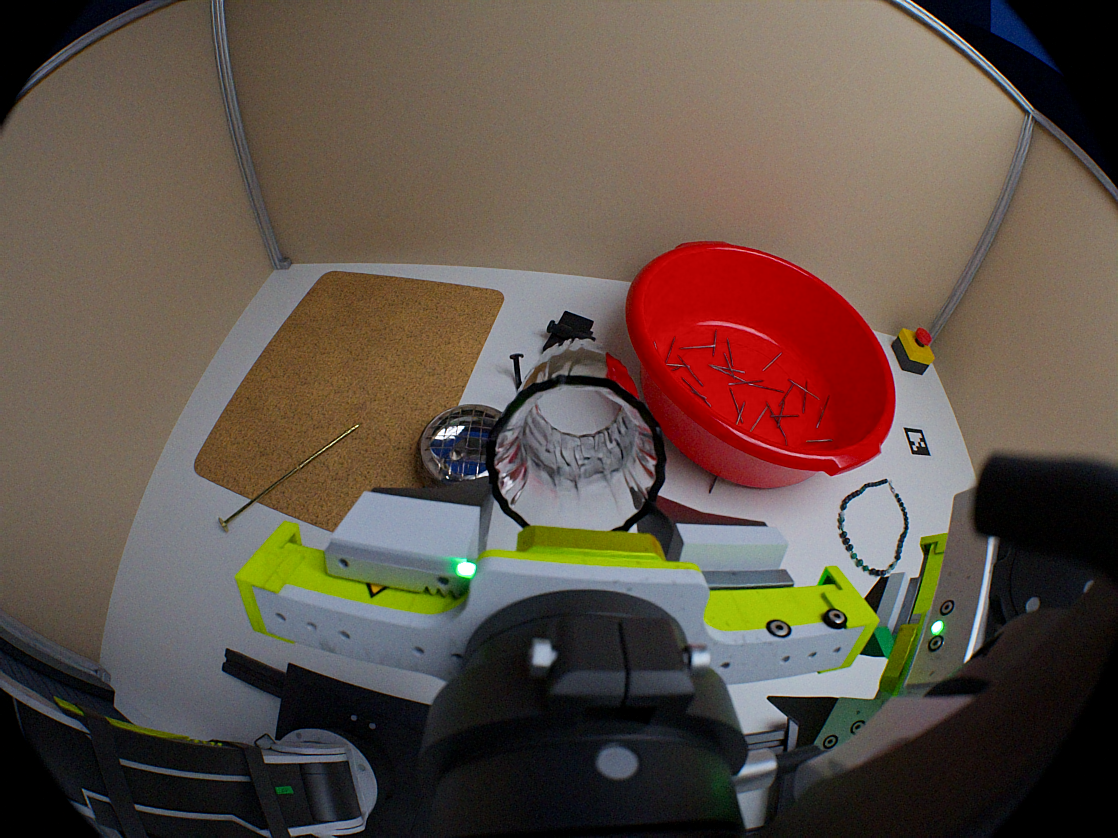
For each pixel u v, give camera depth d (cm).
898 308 70.4
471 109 55.3
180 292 53.8
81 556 33.2
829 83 42.0
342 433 57.3
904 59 32.9
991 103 28.9
